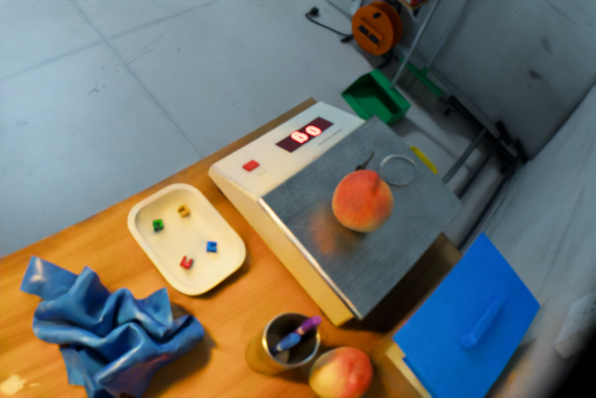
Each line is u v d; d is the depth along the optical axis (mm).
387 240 542
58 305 499
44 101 1846
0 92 1861
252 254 631
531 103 1558
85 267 524
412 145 1802
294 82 2022
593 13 1164
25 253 608
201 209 665
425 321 449
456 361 402
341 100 1964
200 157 1713
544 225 820
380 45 2054
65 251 617
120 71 1993
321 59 2145
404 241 540
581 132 1035
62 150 1690
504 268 490
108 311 512
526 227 967
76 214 1512
